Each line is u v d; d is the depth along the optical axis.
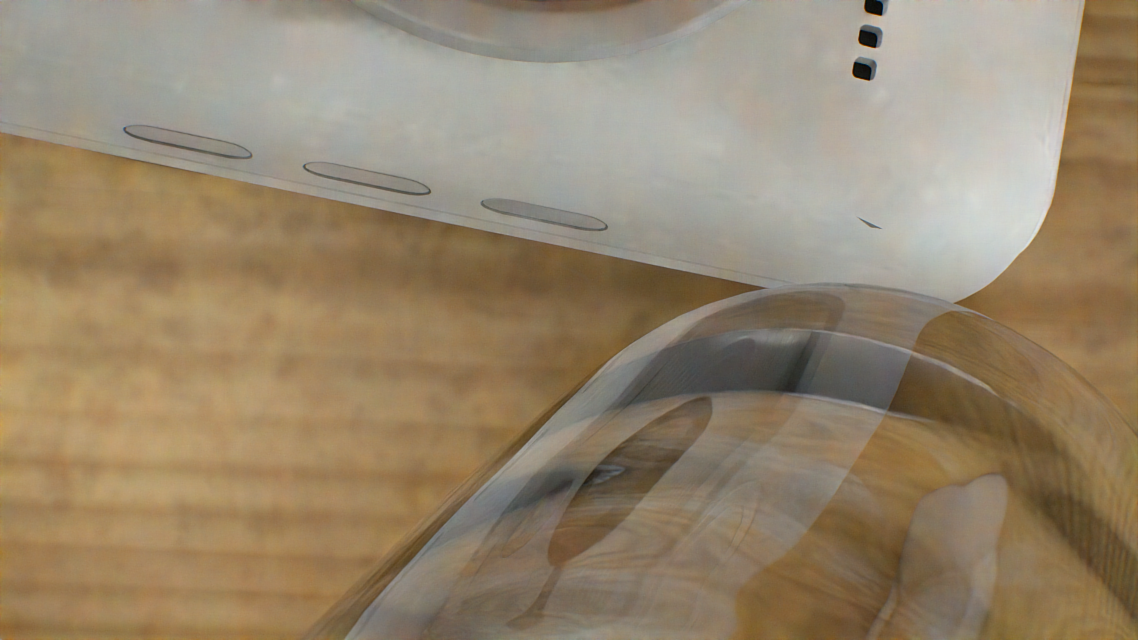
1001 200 0.233
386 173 0.231
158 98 0.227
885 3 0.230
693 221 0.232
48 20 0.223
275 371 0.256
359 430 0.256
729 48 0.227
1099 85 0.267
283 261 0.257
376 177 0.233
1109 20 0.268
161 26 0.223
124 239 0.255
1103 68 0.267
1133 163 0.267
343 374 0.256
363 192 0.237
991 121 0.231
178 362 0.255
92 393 0.254
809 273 0.238
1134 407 0.264
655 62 0.226
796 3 0.228
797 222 0.231
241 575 0.253
